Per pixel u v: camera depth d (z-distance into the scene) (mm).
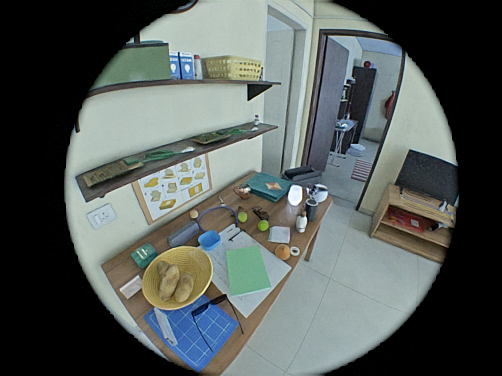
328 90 2268
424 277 1427
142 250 786
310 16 1579
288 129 2246
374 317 1180
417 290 1321
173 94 801
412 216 1820
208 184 1200
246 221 1041
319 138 2626
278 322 1185
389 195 1710
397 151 1774
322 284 1450
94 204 651
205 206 1149
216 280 719
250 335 546
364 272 1541
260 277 731
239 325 573
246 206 1165
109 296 790
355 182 3050
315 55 1824
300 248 884
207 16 765
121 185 535
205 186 1182
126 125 673
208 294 665
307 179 1920
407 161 1635
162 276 599
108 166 594
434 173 1513
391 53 4092
